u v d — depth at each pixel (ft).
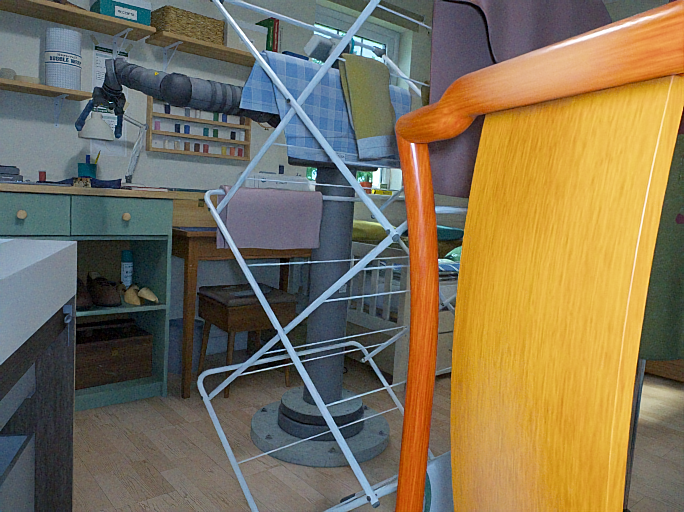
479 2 2.347
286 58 3.607
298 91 3.666
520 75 1.071
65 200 6.693
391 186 13.049
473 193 1.293
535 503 1.061
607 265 0.892
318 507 5.397
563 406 0.974
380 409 7.979
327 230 6.542
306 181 9.541
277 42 9.589
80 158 8.278
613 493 0.886
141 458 6.124
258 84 3.650
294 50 10.482
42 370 4.437
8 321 2.806
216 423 3.886
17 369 3.186
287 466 6.158
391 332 8.841
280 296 8.349
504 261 1.154
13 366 3.110
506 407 1.136
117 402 7.571
